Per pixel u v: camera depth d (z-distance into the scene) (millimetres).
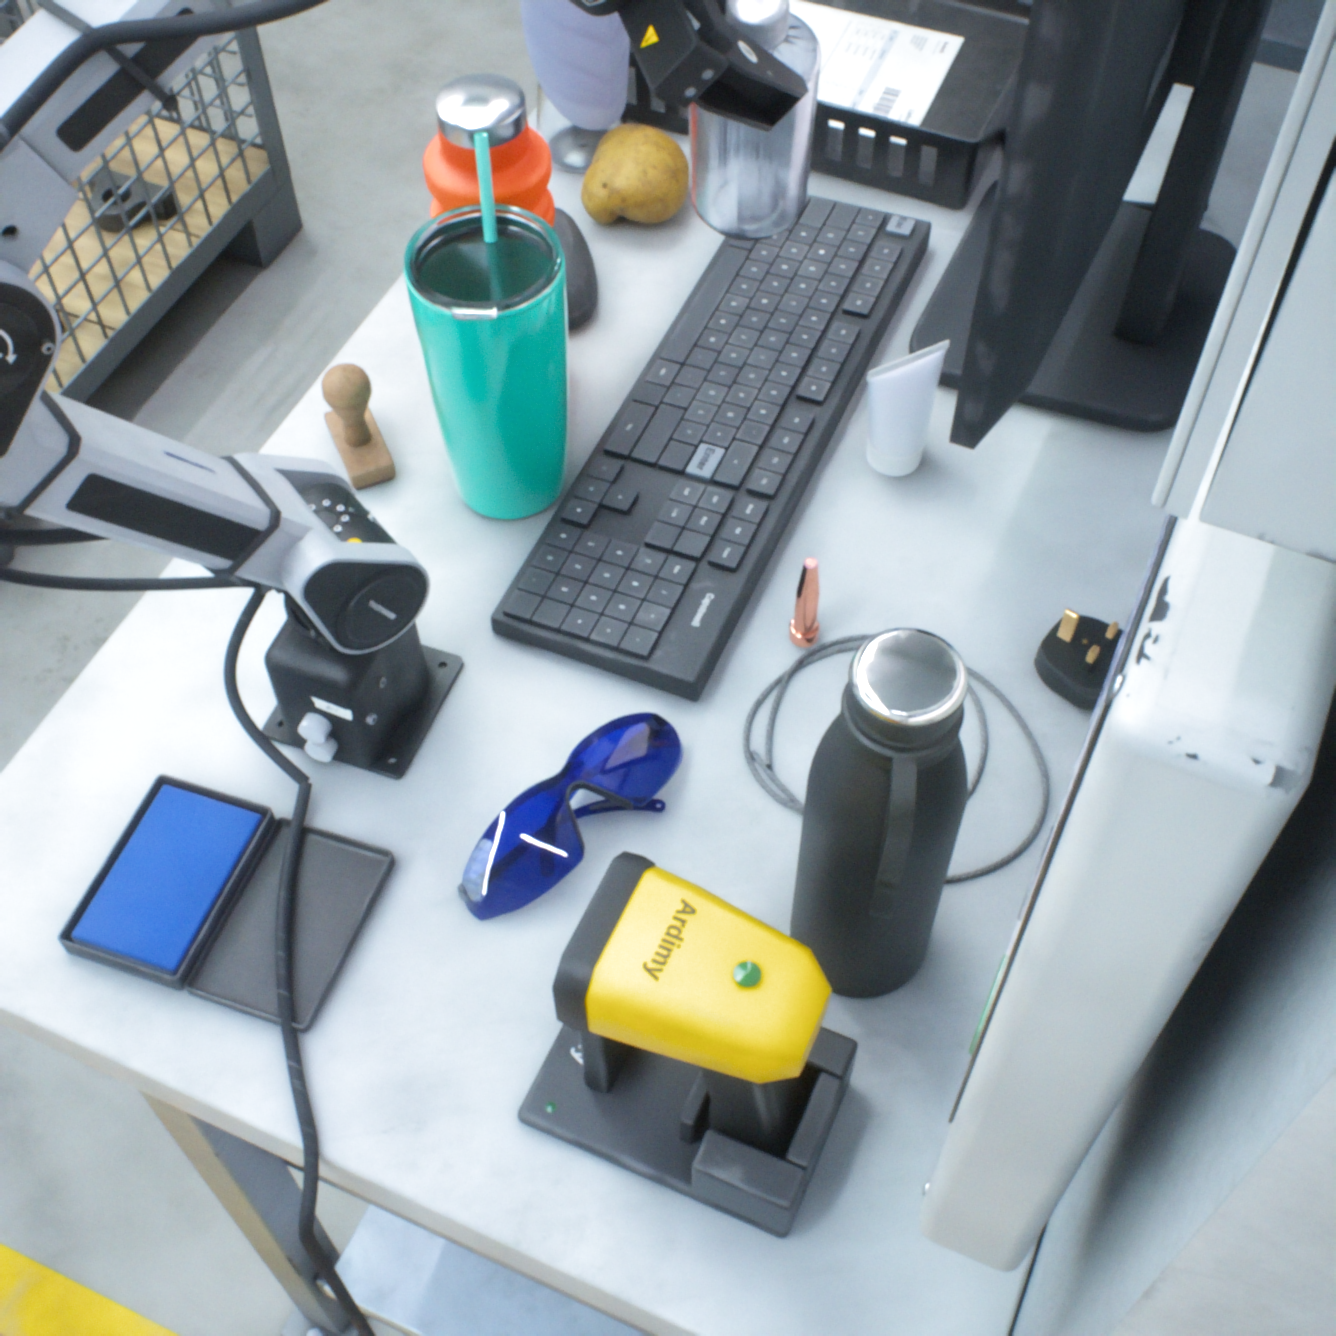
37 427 665
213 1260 1642
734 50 685
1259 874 498
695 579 988
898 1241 782
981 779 931
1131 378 1091
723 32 662
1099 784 338
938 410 1098
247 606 899
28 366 612
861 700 669
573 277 1132
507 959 868
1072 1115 459
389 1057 837
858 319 1116
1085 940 384
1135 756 323
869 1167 803
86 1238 1655
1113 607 1001
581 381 1116
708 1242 783
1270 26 1346
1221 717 318
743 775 933
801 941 841
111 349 2209
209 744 948
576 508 1021
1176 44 921
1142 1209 487
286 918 872
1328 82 203
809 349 1095
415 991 858
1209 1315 421
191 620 1000
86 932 864
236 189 2389
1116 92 788
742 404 1067
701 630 964
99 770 939
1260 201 220
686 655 954
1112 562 1021
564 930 878
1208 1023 491
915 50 1322
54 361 620
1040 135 749
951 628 993
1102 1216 580
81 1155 1704
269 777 935
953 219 1210
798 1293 769
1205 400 249
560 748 945
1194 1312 424
